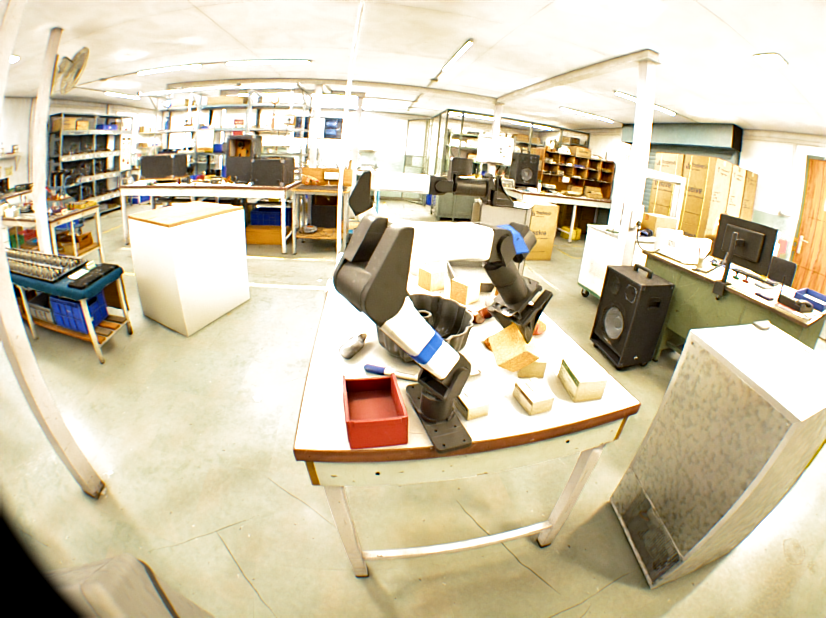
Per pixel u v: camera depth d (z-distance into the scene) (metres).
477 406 0.611
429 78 4.233
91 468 0.451
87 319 1.020
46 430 0.300
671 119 4.321
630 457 1.291
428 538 0.869
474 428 0.590
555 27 2.100
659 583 0.569
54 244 1.224
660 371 2.049
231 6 1.644
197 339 1.711
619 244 2.500
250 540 0.656
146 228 1.562
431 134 7.884
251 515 0.762
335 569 0.664
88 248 1.730
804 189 2.680
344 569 0.673
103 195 3.870
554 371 0.808
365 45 2.871
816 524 0.506
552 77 3.494
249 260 3.266
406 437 0.522
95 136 3.362
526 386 0.679
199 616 0.165
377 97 6.021
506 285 0.651
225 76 3.724
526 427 0.601
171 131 3.468
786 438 0.420
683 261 2.066
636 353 2.043
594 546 0.829
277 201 4.331
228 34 2.174
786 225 2.953
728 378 0.664
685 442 0.754
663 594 0.546
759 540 0.610
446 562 0.774
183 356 1.502
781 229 3.026
